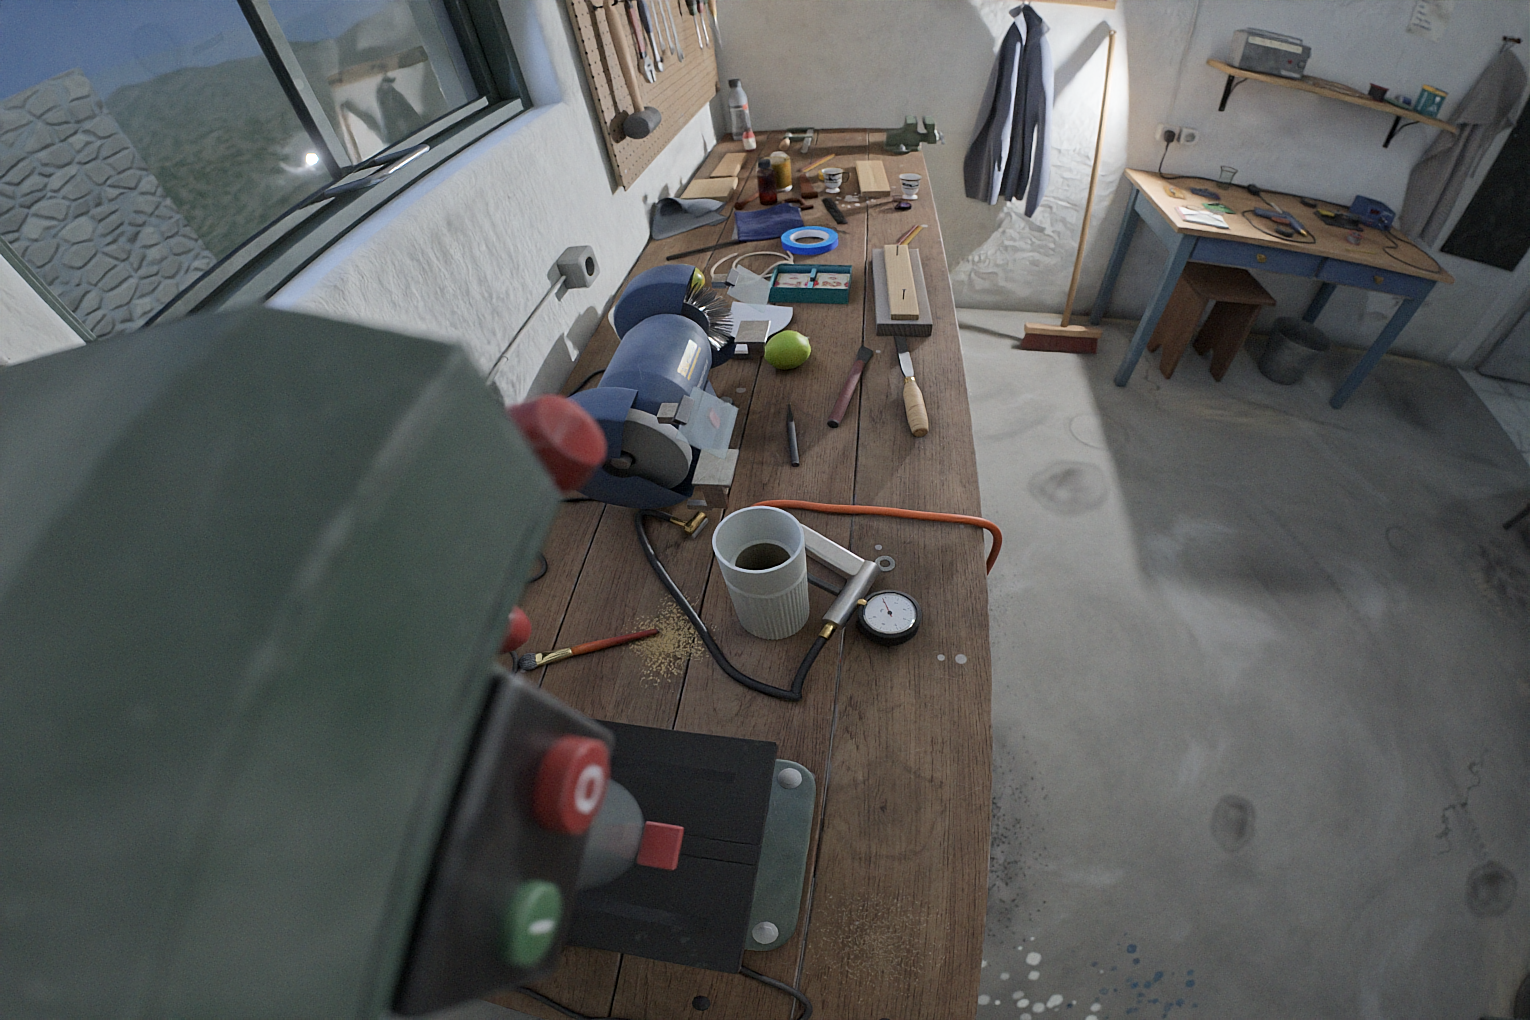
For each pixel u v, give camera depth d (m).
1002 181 1.821
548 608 0.714
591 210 1.019
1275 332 1.871
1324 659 1.309
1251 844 1.067
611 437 0.617
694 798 0.411
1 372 0.108
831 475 0.798
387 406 0.083
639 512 0.779
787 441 0.846
